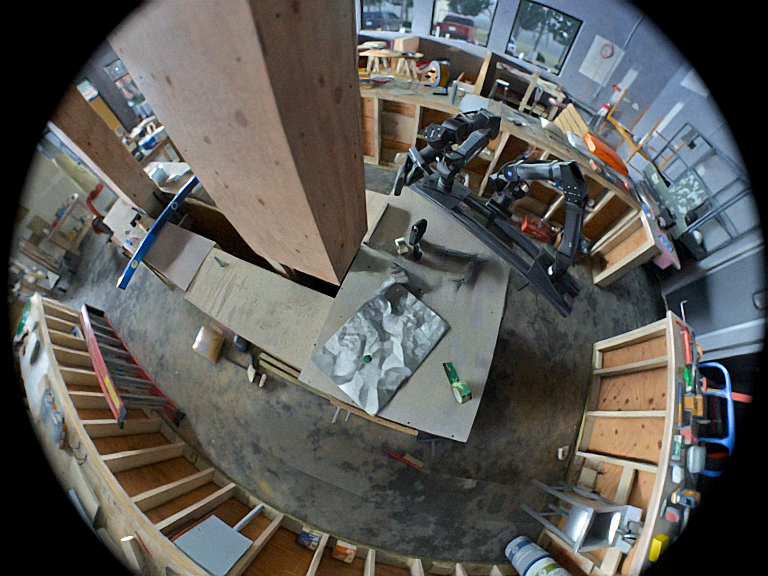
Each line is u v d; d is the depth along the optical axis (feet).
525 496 3.957
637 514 1.454
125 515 1.086
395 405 2.119
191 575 0.951
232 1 0.229
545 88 9.224
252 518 3.046
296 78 0.625
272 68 0.495
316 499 4.018
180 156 7.335
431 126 1.887
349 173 1.506
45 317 2.370
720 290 3.137
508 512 3.800
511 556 2.885
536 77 3.833
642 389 3.256
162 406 4.361
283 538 3.060
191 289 2.624
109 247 6.718
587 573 1.543
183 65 0.414
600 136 10.585
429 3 7.573
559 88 9.249
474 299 2.561
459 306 2.525
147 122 8.190
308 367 2.231
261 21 0.322
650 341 3.504
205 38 0.326
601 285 6.269
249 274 2.733
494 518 3.761
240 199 1.371
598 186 4.965
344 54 0.758
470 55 10.619
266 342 2.416
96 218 5.570
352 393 2.148
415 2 7.717
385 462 4.506
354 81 0.977
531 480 4.067
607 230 5.915
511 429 4.774
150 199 3.281
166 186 3.593
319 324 2.522
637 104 6.719
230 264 2.785
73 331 3.366
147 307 5.631
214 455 4.163
